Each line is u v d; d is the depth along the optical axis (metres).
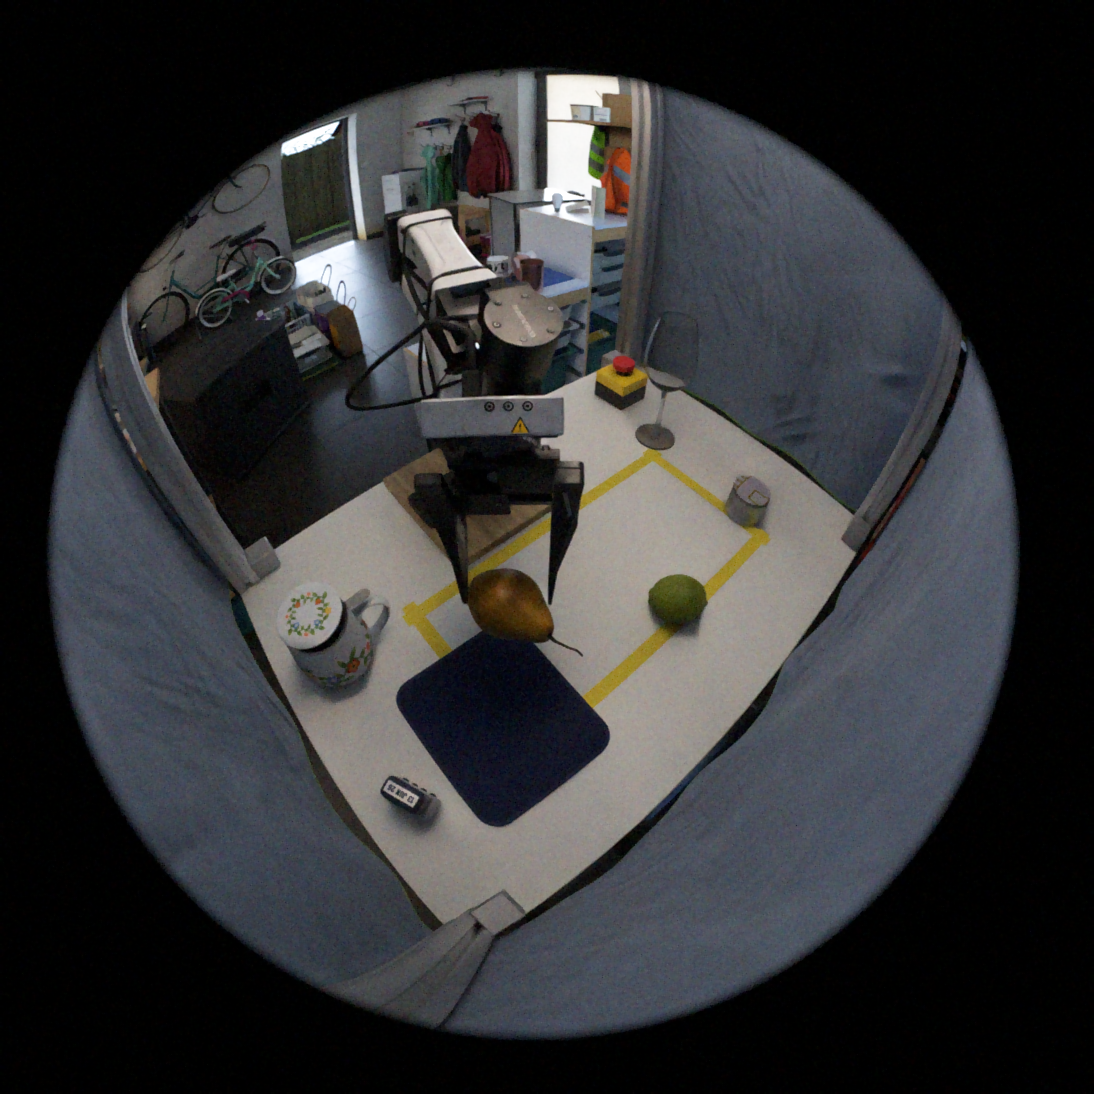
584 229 1.493
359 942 0.215
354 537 0.653
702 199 0.557
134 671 0.203
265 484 1.975
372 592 0.600
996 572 0.090
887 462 0.540
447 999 0.135
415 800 0.387
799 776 0.186
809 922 0.065
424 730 0.491
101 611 0.185
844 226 0.393
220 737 0.288
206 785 0.200
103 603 0.191
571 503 0.335
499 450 0.322
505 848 0.418
